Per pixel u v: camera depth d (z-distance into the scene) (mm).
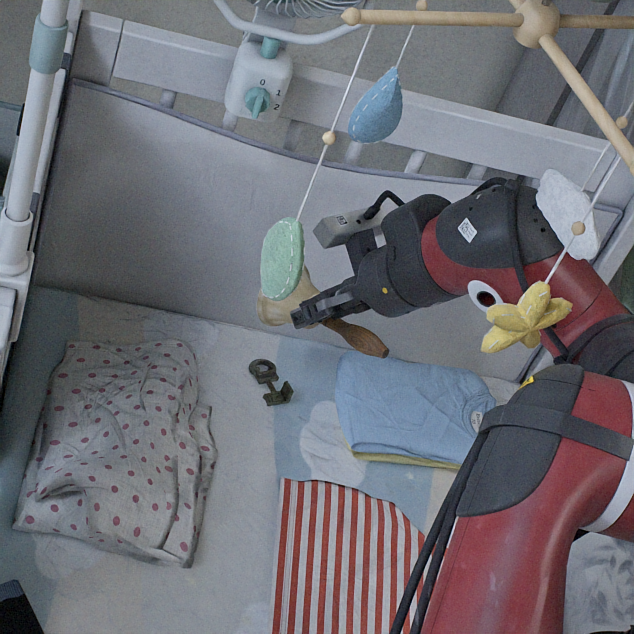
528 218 1213
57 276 1604
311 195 1508
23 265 1082
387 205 1521
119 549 1363
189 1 1971
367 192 1507
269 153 1470
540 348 1709
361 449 1522
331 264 1587
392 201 1517
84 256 1578
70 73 1404
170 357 1503
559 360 1194
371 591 1423
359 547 1457
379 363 1599
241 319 1658
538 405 858
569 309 966
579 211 1090
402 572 1452
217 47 1396
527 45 921
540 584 815
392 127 1135
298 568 1415
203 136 1450
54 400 1464
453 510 904
